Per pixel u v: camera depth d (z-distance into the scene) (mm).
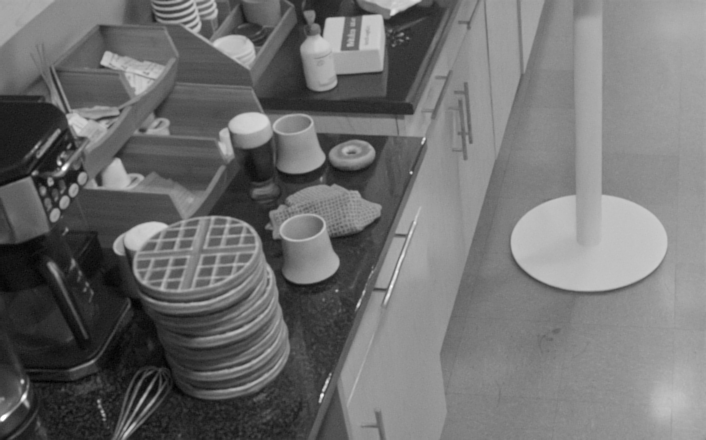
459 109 2694
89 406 1519
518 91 4081
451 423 2687
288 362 1587
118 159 1878
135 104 1853
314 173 2005
